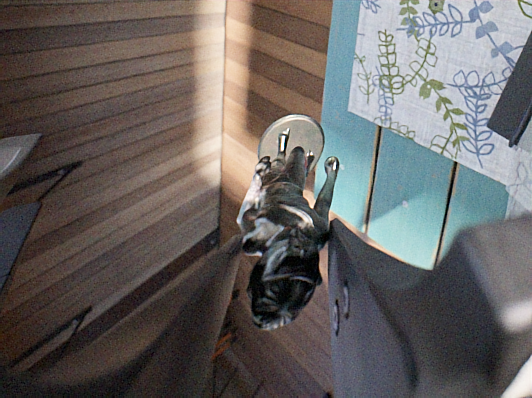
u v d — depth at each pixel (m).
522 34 0.244
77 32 1.164
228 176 1.869
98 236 1.372
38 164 1.144
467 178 0.281
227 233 1.944
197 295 0.063
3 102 1.032
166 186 1.605
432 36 0.283
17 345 1.200
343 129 0.351
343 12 0.334
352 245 0.085
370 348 0.056
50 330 1.285
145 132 1.457
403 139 0.312
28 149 0.134
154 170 1.533
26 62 1.062
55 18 1.102
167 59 1.476
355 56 0.330
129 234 1.490
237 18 1.660
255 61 1.620
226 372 2.147
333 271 0.097
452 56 0.275
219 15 1.671
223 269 0.080
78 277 1.336
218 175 1.889
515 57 0.248
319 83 1.401
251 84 1.658
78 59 1.183
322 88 1.395
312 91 1.429
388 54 0.309
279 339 1.775
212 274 0.072
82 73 1.202
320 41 1.371
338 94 0.350
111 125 1.327
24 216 0.148
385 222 0.334
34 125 1.112
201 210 1.831
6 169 0.121
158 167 1.548
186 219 1.752
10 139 0.137
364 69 0.326
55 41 1.115
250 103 1.680
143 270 1.593
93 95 1.247
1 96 1.026
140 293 1.592
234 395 2.120
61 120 1.176
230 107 1.781
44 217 1.192
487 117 0.265
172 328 0.052
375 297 0.058
